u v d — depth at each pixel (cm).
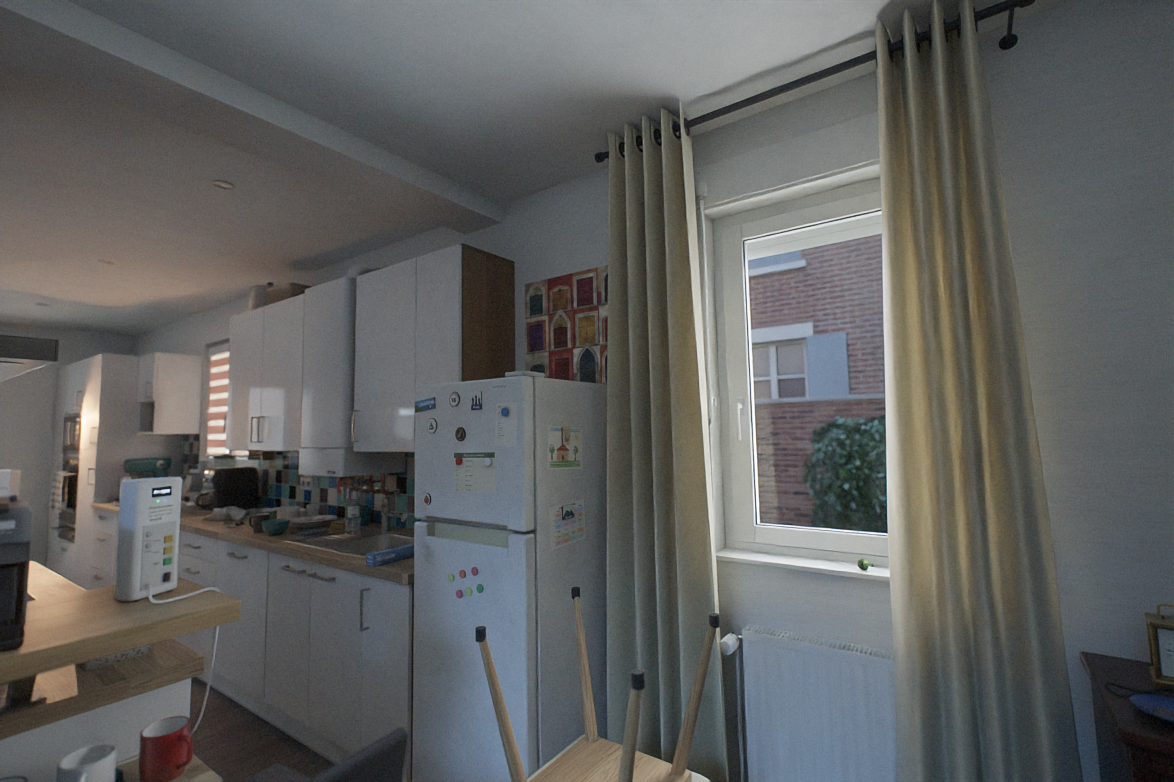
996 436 138.3
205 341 478.2
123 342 585.8
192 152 215.1
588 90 180.7
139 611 105.9
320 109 188.4
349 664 220.8
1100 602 136.0
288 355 317.1
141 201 258.5
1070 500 140.4
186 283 396.7
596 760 141.5
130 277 379.4
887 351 149.2
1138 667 126.1
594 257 234.5
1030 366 146.7
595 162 229.3
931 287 140.4
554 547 179.0
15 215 271.8
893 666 152.9
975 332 146.2
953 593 133.0
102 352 570.9
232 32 151.8
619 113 194.2
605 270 228.4
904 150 158.9
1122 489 134.9
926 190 143.6
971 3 140.1
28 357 142.0
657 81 176.7
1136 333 135.1
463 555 182.7
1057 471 142.2
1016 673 134.6
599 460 204.2
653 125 197.2
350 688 219.4
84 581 444.9
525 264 258.1
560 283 242.3
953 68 152.8
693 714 135.8
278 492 384.4
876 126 171.4
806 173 183.1
